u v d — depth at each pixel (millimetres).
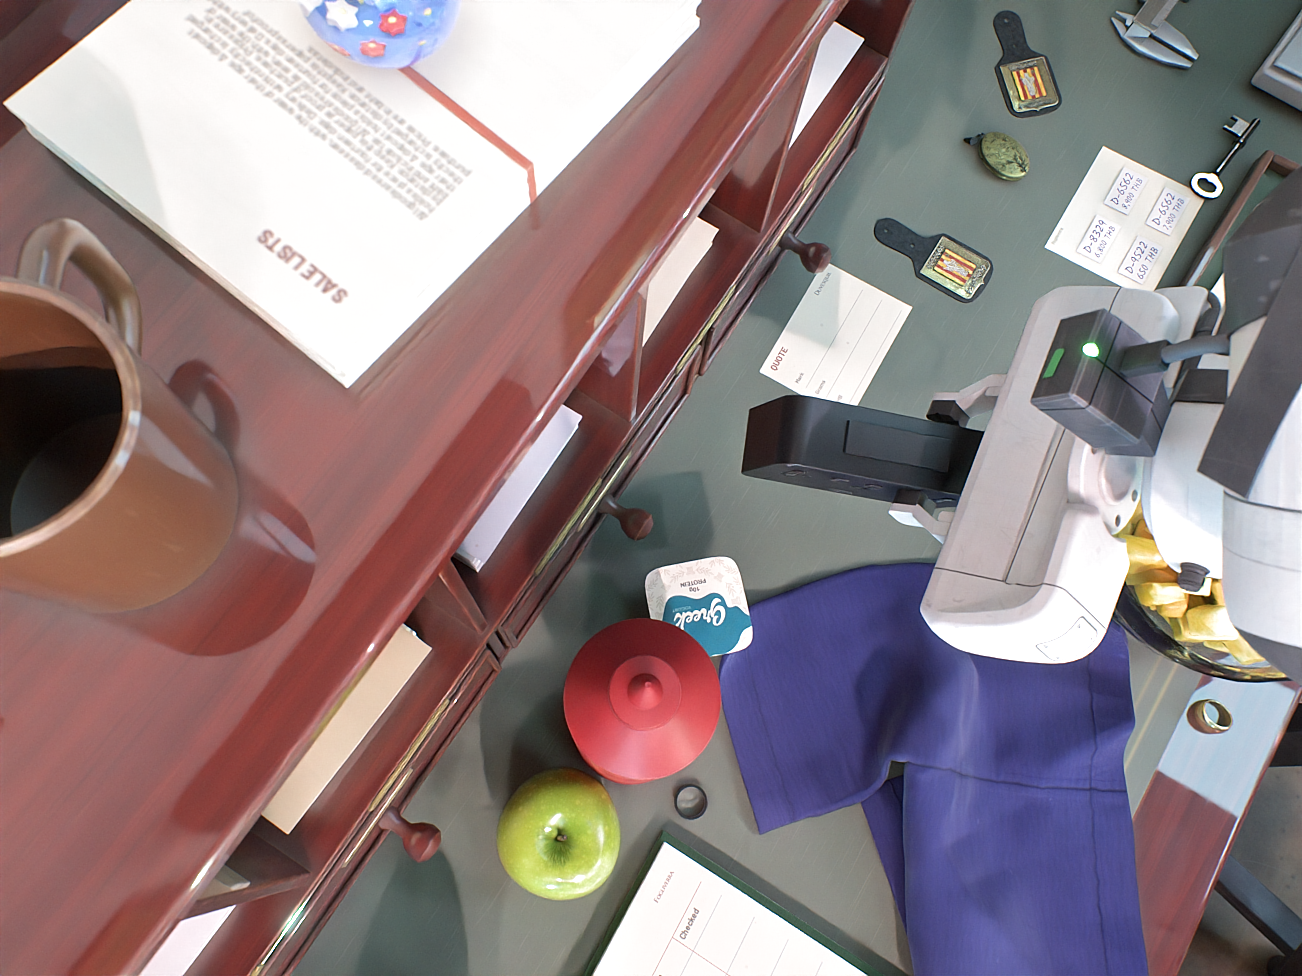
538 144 408
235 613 376
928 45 877
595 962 673
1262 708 742
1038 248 831
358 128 406
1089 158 855
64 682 367
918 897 670
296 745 365
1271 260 348
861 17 728
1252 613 372
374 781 595
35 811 356
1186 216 844
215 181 397
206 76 408
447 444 397
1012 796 710
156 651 371
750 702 720
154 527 326
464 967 671
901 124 856
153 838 355
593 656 537
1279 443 353
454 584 490
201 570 372
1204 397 471
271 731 365
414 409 400
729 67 448
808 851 700
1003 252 829
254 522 385
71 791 358
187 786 360
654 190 431
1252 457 362
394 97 410
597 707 524
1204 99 874
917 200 838
